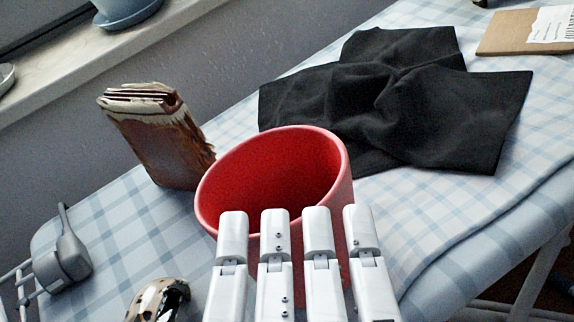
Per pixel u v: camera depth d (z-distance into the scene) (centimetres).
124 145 72.9
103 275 47.6
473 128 42.6
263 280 21.0
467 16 58.6
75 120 68.3
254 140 37.8
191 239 47.0
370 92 49.5
